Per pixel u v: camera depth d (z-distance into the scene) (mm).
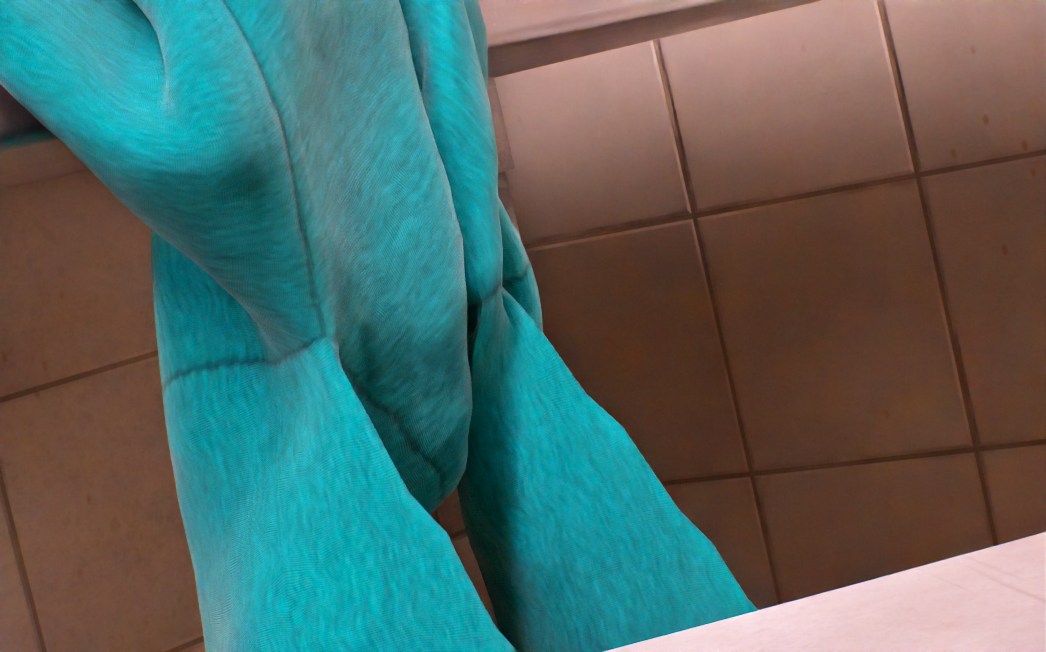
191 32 611
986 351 1448
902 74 1445
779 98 1497
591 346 1616
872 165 1468
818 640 385
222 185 611
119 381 1407
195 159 605
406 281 665
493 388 702
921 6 1429
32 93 605
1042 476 1442
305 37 637
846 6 1457
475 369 695
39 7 617
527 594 722
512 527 714
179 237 622
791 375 1531
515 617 730
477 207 688
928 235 1456
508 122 1620
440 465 685
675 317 1573
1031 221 1414
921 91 1440
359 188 654
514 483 708
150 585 1406
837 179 1484
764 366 1541
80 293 1394
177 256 668
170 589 1417
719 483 1578
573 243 1609
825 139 1484
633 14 822
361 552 634
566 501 708
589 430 702
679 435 1589
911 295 1470
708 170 1537
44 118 607
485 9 767
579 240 1605
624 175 1575
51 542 1359
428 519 635
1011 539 1462
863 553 1525
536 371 705
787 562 1559
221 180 610
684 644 403
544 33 789
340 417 636
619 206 1582
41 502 1358
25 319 1364
